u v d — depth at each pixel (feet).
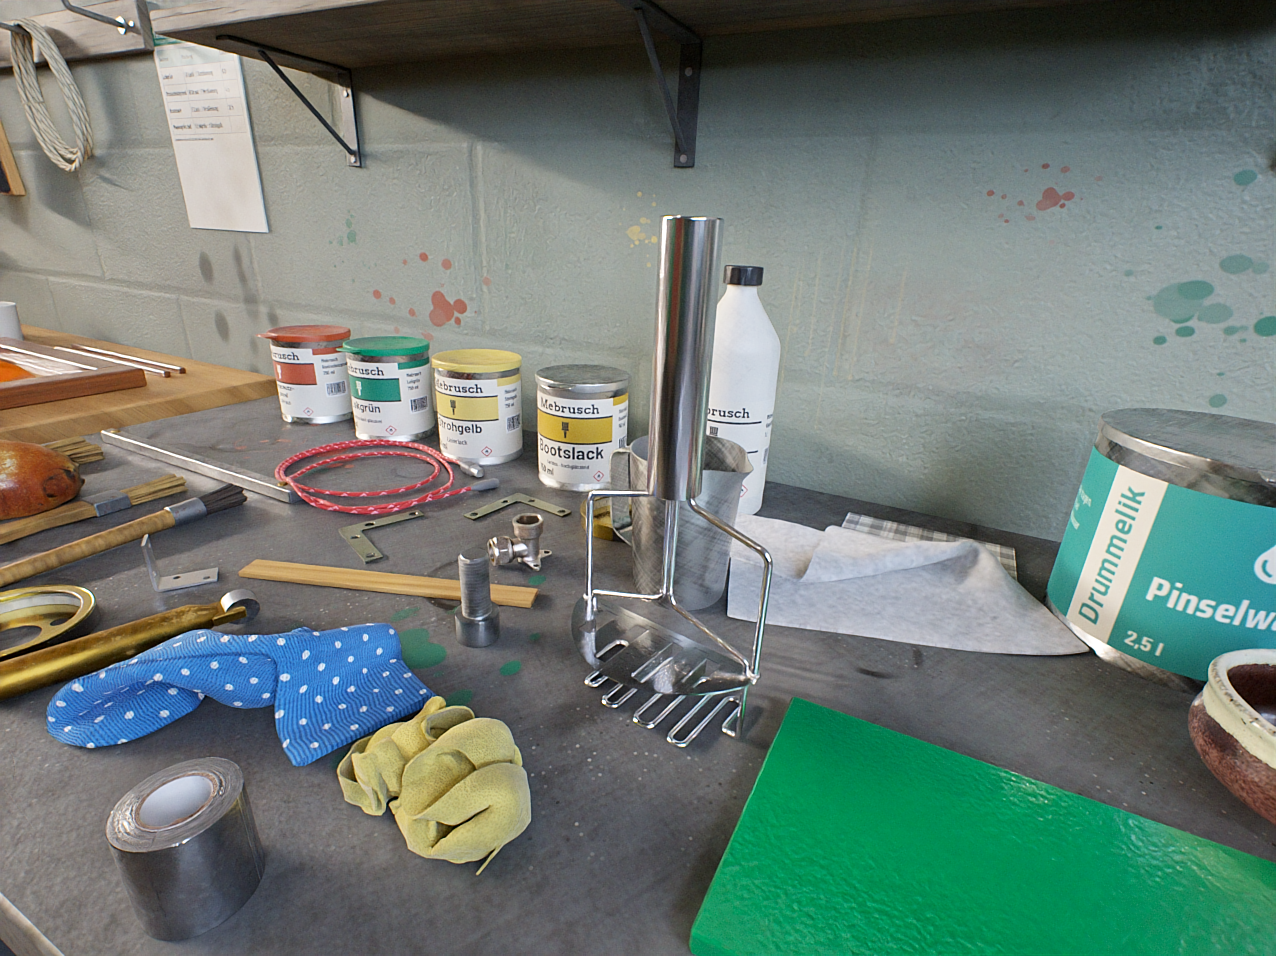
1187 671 1.371
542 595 1.636
